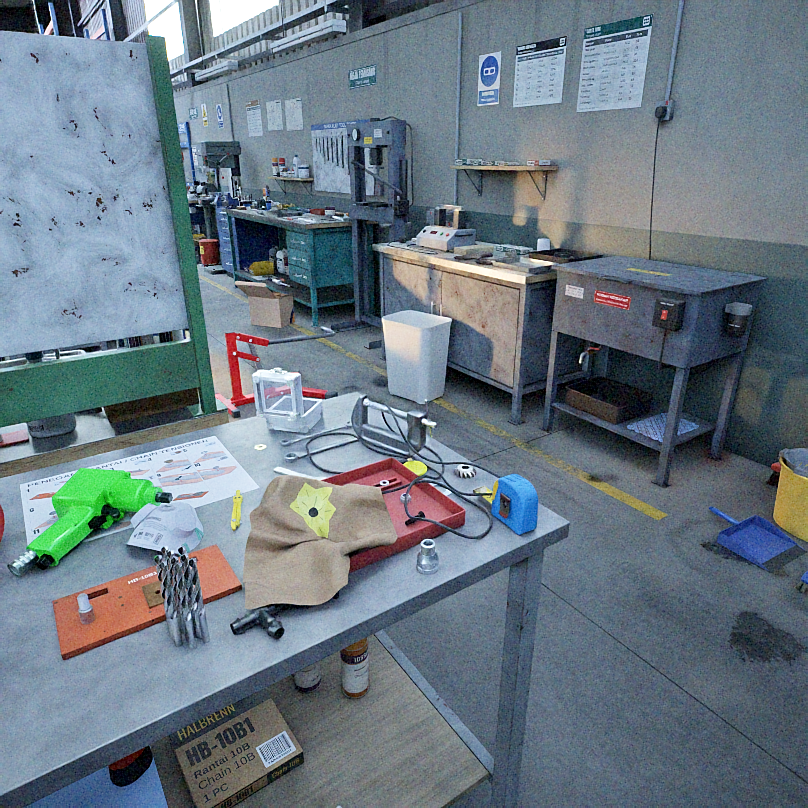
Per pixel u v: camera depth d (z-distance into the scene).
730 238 2.776
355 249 4.980
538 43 3.431
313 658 0.721
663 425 2.900
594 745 1.513
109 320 1.206
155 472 1.108
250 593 0.766
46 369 1.144
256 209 6.205
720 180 2.756
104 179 1.122
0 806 0.551
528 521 0.910
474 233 3.808
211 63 8.522
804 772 1.444
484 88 3.861
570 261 3.173
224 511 0.985
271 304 5.206
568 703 1.629
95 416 1.352
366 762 1.245
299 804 1.165
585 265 2.904
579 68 3.246
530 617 1.033
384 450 1.188
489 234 4.129
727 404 2.816
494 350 3.352
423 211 4.701
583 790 1.405
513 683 1.085
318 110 5.740
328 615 0.760
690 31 2.721
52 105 1.042
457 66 4.027
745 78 2.574
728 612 1.951
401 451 1.164
